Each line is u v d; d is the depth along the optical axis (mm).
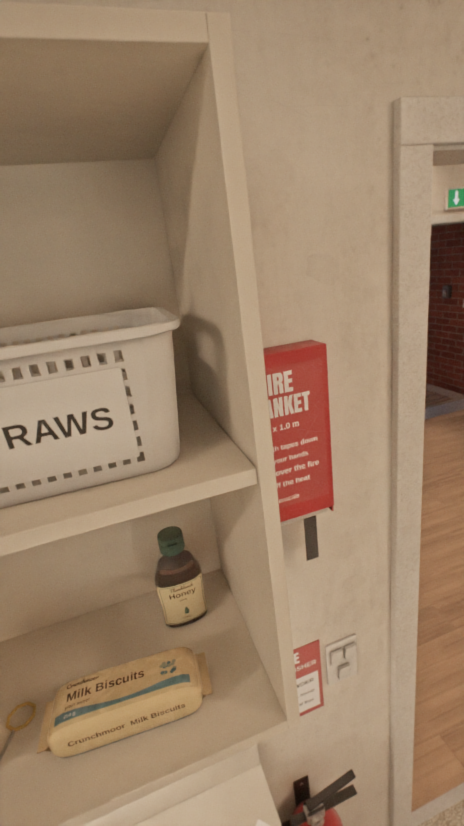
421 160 626
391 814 1158
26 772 449
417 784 1556
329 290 657
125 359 331
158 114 369
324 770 1012
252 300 317
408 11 576
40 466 342
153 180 515
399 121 601
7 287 497
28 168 471
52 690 536
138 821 822
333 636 887
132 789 423
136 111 356
